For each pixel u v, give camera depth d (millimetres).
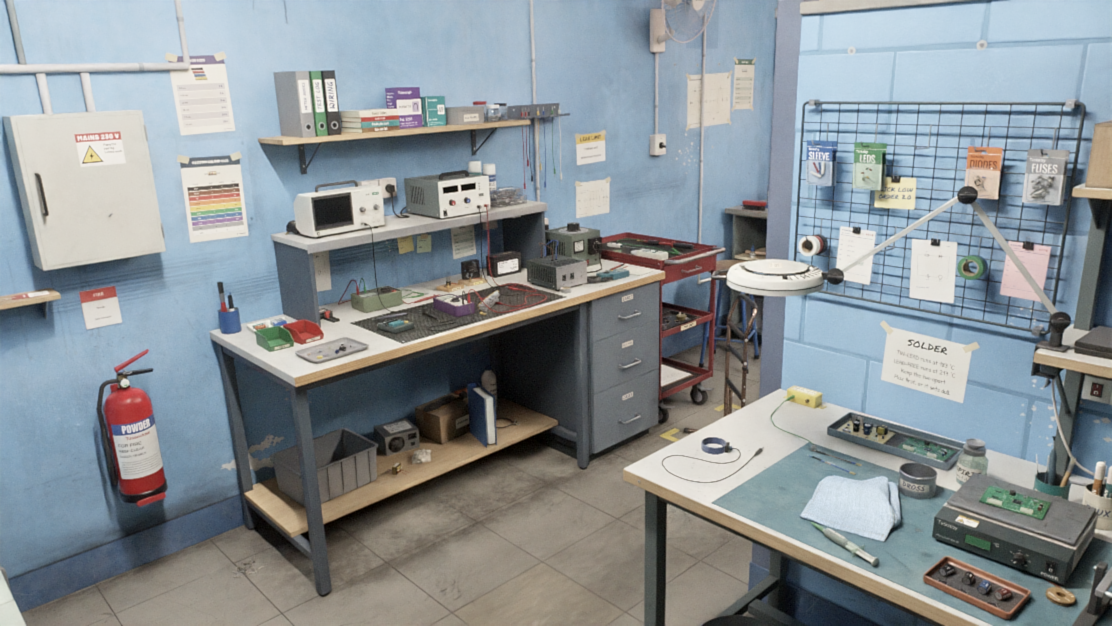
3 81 2384
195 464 3008
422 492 3396
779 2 2120
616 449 3733
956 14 1806
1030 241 1795
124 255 2592
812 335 2253
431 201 3238
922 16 1859
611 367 3509
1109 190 1520
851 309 2149
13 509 2618
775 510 1705
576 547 2968
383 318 2965
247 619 2625
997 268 1858
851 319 2155
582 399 3444
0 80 2379
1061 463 1800
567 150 4015
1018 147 1771
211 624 2606
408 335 2813
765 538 1637
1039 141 1740
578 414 3480
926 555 1533
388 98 3186
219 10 2762
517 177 3824
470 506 3275
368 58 3178
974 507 1566
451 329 2868
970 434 1988
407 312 3092
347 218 2976
